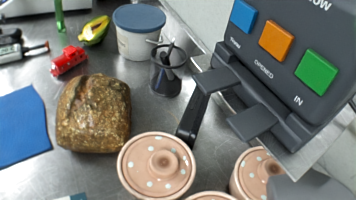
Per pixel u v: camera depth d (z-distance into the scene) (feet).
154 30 1.669
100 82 1.137
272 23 0.602
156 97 1.517
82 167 0.897
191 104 1.232
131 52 1.726
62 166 0.851
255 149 1.069
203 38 1.862
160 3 2.291
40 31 1.697
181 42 1.978
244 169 0.953
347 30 0.443
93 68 1.558
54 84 1.285
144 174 0.802
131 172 0.788
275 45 0.598
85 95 1.018
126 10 1.780
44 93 1.188
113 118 1.020
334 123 0.747
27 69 1.285
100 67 1.594
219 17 1.646
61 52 1.577
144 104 1.428
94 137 0.928
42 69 1.349
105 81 1.172
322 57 0.500
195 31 1.956
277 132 0.621
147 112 1.376
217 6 1.650
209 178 1.080
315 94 0.525
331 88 0.489
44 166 0.801
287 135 0.590
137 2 2.772
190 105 1.222
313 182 0.594
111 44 1.884
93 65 1.586
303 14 0.533
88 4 2.202
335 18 0.464
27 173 0.720
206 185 1.037
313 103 0.531
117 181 0.908
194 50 1.799
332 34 0.474
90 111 0.961
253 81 0.746
